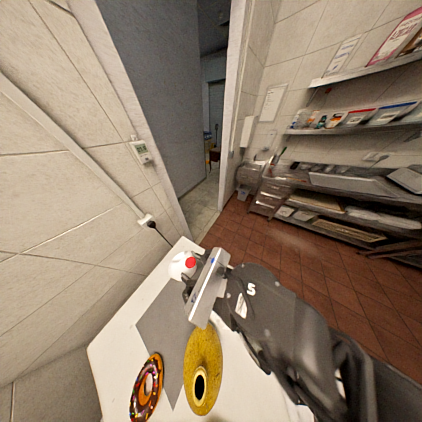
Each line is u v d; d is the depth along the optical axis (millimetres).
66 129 262
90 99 276
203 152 2570
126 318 470
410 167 1100
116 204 403
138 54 1069
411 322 1053
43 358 423
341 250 1490
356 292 1172
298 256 1432
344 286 1204
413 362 918
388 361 909
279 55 1101
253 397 349
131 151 381
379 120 971
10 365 364
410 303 1138
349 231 1388
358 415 71
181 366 384
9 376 375
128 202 423
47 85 234
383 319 1050
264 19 856
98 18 266
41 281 327
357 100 1056
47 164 258
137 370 385
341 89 1056
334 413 73
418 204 919
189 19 1364
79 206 323
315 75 1071
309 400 86
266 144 1523
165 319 461
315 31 973
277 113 1334
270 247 1531
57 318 399
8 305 304
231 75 811
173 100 1482
